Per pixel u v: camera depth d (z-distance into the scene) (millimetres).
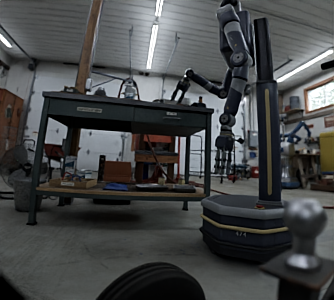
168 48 5855
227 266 845
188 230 1335
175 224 1457
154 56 6313
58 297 535
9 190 2068
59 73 6795
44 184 1326
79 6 4230
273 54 5816
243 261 893
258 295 621
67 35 5330
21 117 6285
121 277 334
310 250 198
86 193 1251
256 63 1199
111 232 1200
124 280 325
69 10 4346
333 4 3635
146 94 7313
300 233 201
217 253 983
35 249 839
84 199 2095
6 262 658
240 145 7638
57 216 1398
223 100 7840
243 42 1010
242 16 1181
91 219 1424
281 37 4981
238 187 4073
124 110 1402
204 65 6771
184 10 4307
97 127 1916
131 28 5006
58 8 4269
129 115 1402
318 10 3897
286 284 198
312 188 3768
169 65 6859
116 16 4557
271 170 1010
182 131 1695
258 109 1113
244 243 860
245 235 866
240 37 1021
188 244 1092
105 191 1283
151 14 4477
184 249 1022
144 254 935
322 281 165
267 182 1007
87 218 1438
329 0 3575
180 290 344
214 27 4792
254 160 7711
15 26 4839
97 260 829
